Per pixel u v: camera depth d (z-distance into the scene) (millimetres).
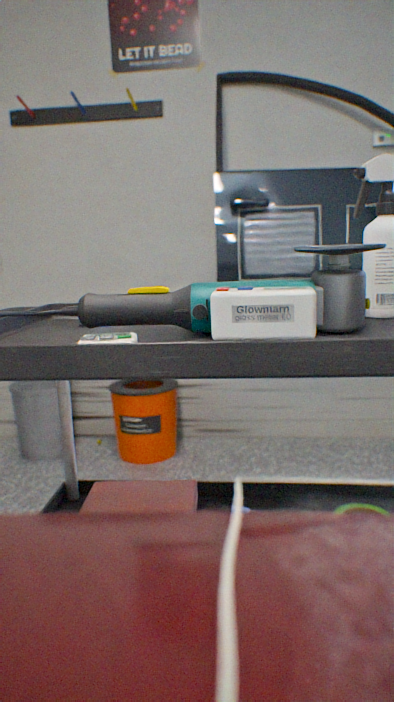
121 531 270
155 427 2447
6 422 2895
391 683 162
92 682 166
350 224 2217
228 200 2277
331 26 2348
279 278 2279
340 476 2276
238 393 2737
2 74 2536
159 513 291
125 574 229
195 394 2762
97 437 2857
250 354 559
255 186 2263
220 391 2745
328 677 165
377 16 2321
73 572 232
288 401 2718
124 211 2608
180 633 188
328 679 164
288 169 2251
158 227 2607
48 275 2714
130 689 162
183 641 184
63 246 2675
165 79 2465
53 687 165
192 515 287
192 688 162
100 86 2501
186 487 990
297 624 191
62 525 280
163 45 2435
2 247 2710
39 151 2592
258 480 2269
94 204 2616
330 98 2408
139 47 2447
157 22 2418
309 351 552
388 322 833
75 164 2586
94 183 2596
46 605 208
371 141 2427
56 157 2589
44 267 2708
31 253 2700
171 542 256
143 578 225
